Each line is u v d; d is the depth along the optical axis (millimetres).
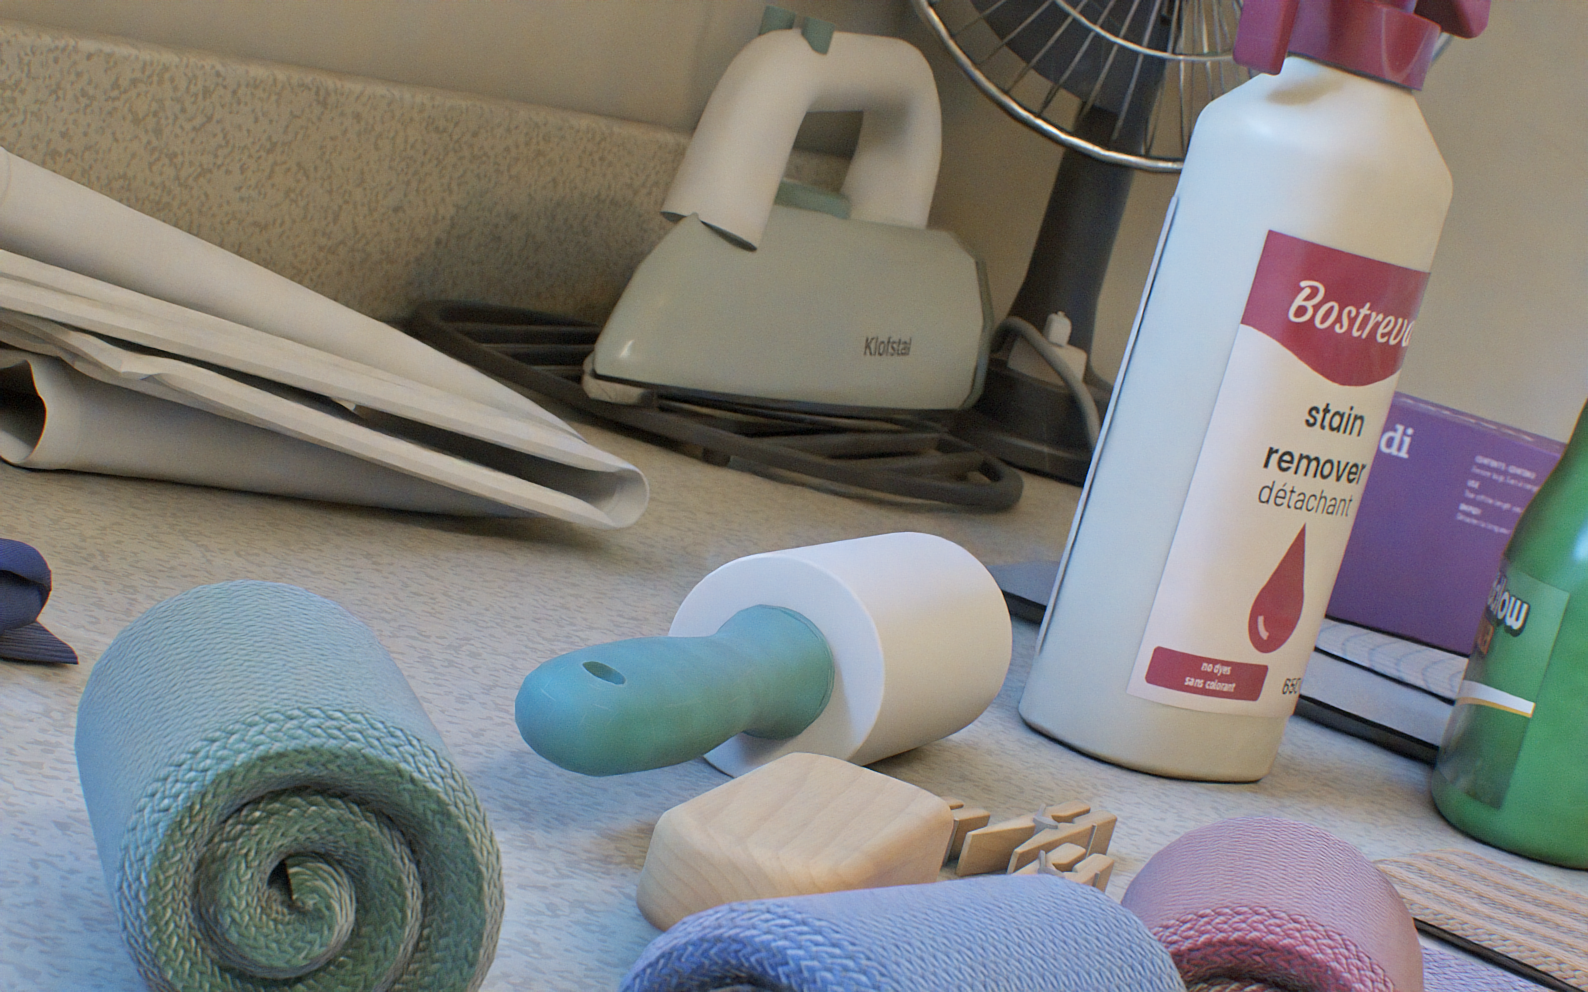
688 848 613
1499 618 1006
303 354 968
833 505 1272
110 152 1195
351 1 1359
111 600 806
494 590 946
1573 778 985
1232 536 943
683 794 785
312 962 514
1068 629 960
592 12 1532
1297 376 939
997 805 866
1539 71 1697
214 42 1285
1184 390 941
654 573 1039
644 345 1278
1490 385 1711
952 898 508
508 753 775
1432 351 1722
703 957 478
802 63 1323
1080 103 1595
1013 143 1804
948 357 1460
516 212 1463
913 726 837
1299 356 938
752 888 610
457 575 951
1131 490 949
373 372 987
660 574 1040
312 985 519
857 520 1253
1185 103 1768
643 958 487
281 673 528
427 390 1002
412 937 523
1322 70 945
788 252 1342
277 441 973
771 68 1315
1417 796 1041
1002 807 866
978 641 868
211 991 512
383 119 1347
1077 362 1545
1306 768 1034
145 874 505
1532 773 986
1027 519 1383
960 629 856
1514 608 997
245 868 508
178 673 540
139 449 937
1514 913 887
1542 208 1698
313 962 515
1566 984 849
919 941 483
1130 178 1601
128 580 831
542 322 1475
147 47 1205
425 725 534
